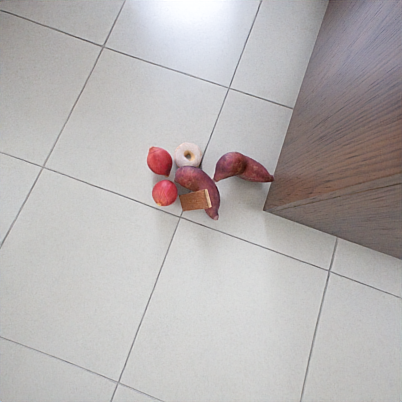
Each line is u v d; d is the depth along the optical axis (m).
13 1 0.656
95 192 0.558
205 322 0.505
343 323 0.506
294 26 0.646
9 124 0.590
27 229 0.542
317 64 0.520
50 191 0.558
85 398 0.480
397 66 0.223
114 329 0.503
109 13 0.652
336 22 0.495
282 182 0.463
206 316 0.508
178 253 0.532
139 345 0.497
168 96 0.606
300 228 0.544
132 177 0.565
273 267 0.527
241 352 0.495
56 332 0.502
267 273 0.525
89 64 0.623
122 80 0.614
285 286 0.520
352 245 0.536
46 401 0.479
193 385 0.484
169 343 0.498
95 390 0.482
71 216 0.547
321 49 0.535
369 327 0.505
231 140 0.584
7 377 0.487
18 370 0.489
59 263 0.528
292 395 0.481
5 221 0.545
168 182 0.503
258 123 0.592
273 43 0.636
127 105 0.601
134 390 0.483
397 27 0.249
